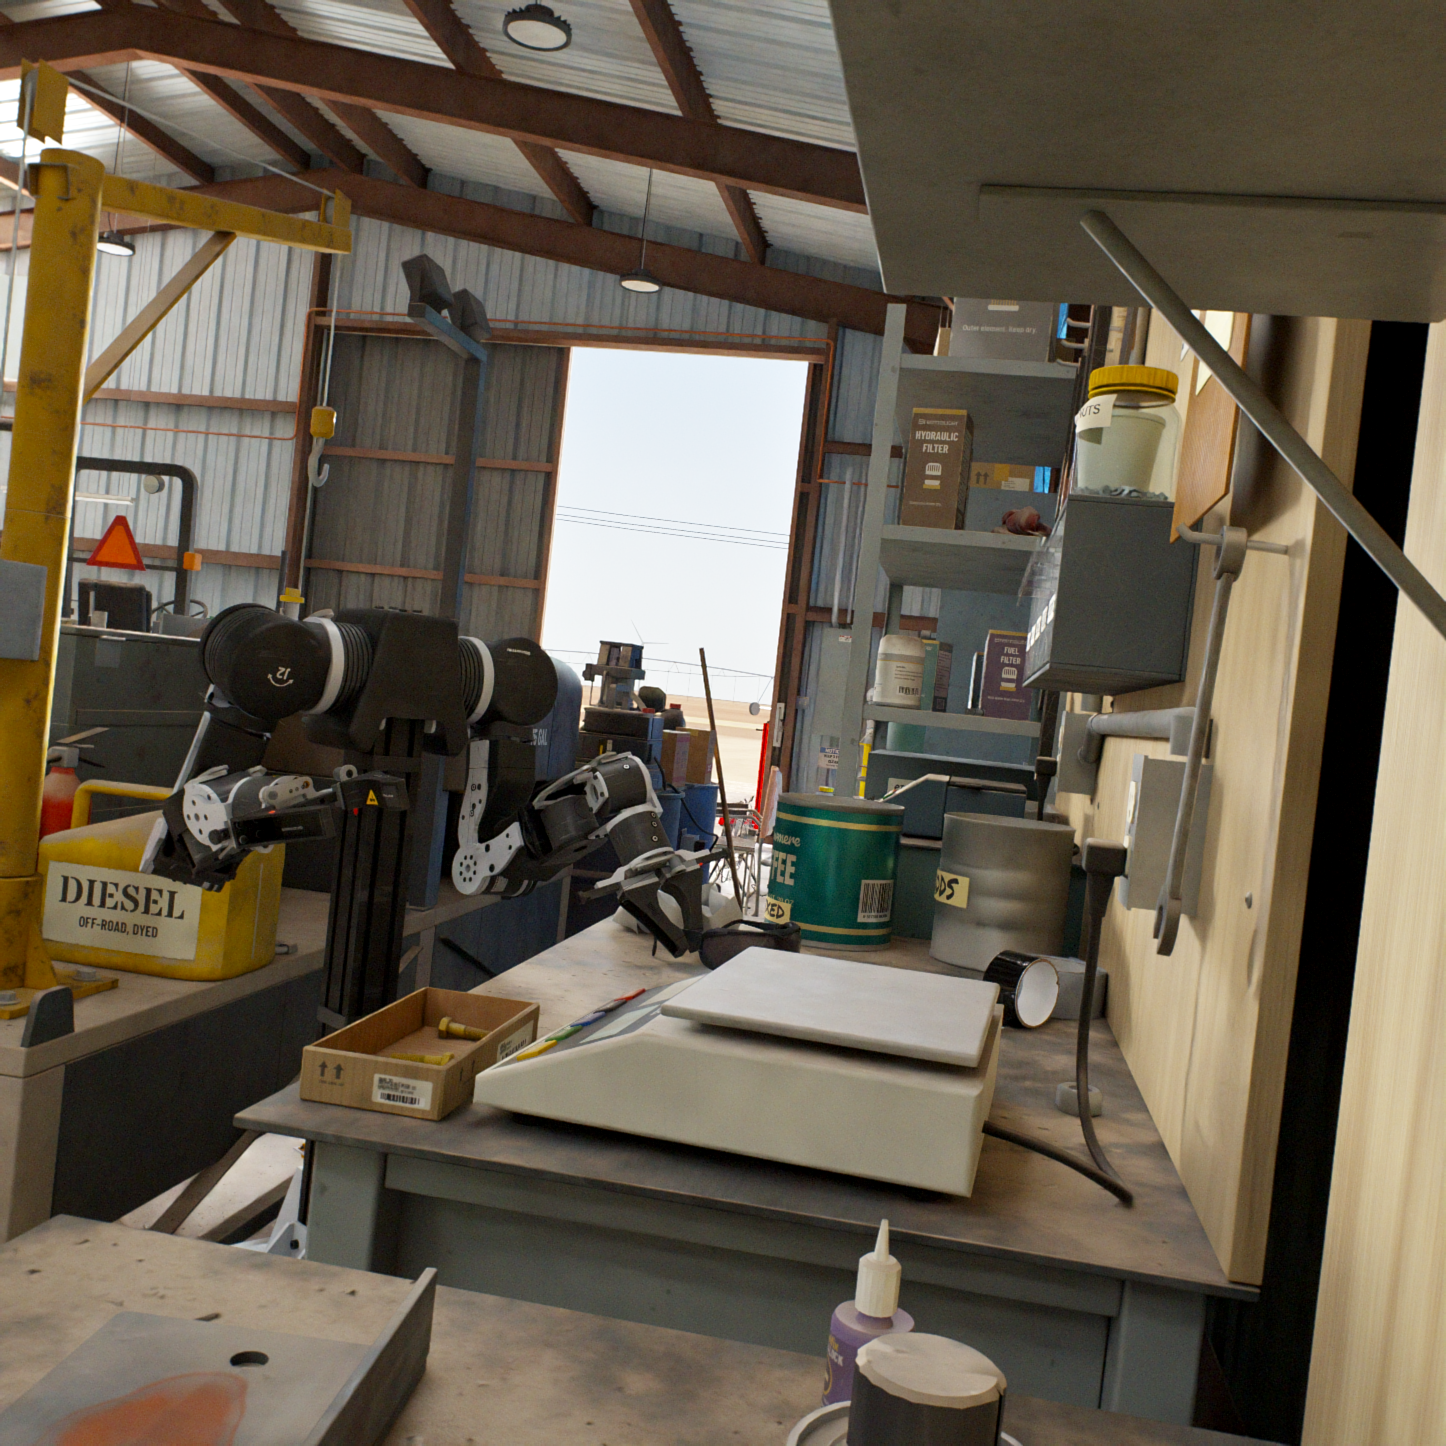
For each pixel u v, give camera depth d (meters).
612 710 4.537
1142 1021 1.159
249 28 9.148
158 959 2.335
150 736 2.941
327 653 1.450
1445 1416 0.430
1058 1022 1.380
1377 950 0.549
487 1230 0.902
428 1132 0.853
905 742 9.028
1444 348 0.548
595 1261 0.889
